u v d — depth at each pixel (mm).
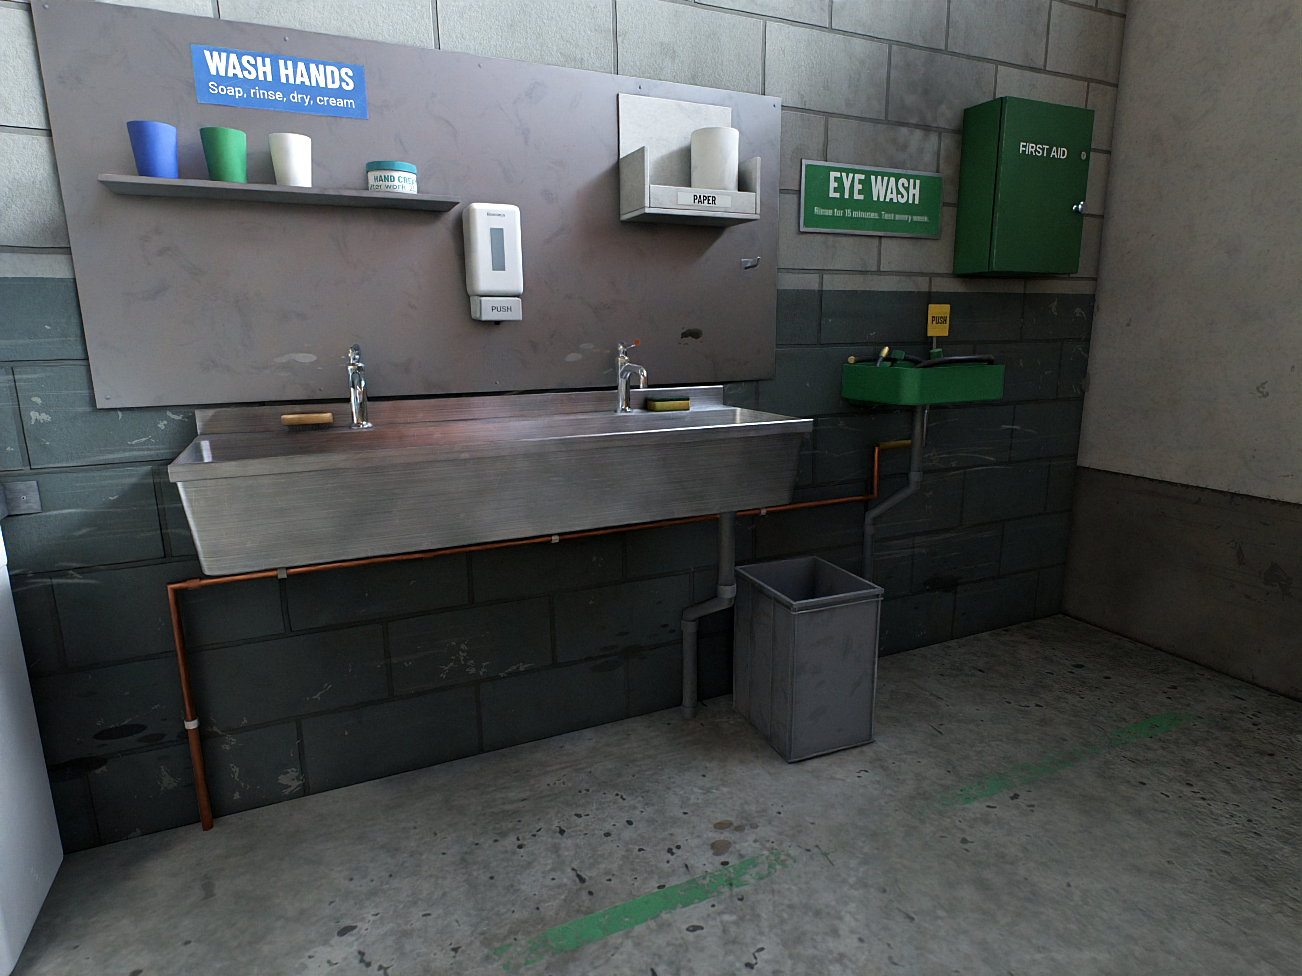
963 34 2114
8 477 1390
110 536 1475
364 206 1540
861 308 2140
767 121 1901
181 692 1580
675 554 2029
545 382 1782
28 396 1380
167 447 1488
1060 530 2691
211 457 1423
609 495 1482
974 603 2570
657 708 2097
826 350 2116
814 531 2217
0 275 1332
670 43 1765
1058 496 2652
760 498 1642
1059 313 2484
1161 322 2355
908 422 2294
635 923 1351
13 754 1319
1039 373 2497
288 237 1504
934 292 2243
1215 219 2191
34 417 1390
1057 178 2163
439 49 1562
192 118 1402
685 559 2046
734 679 2072
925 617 2482
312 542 1268
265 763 1678
